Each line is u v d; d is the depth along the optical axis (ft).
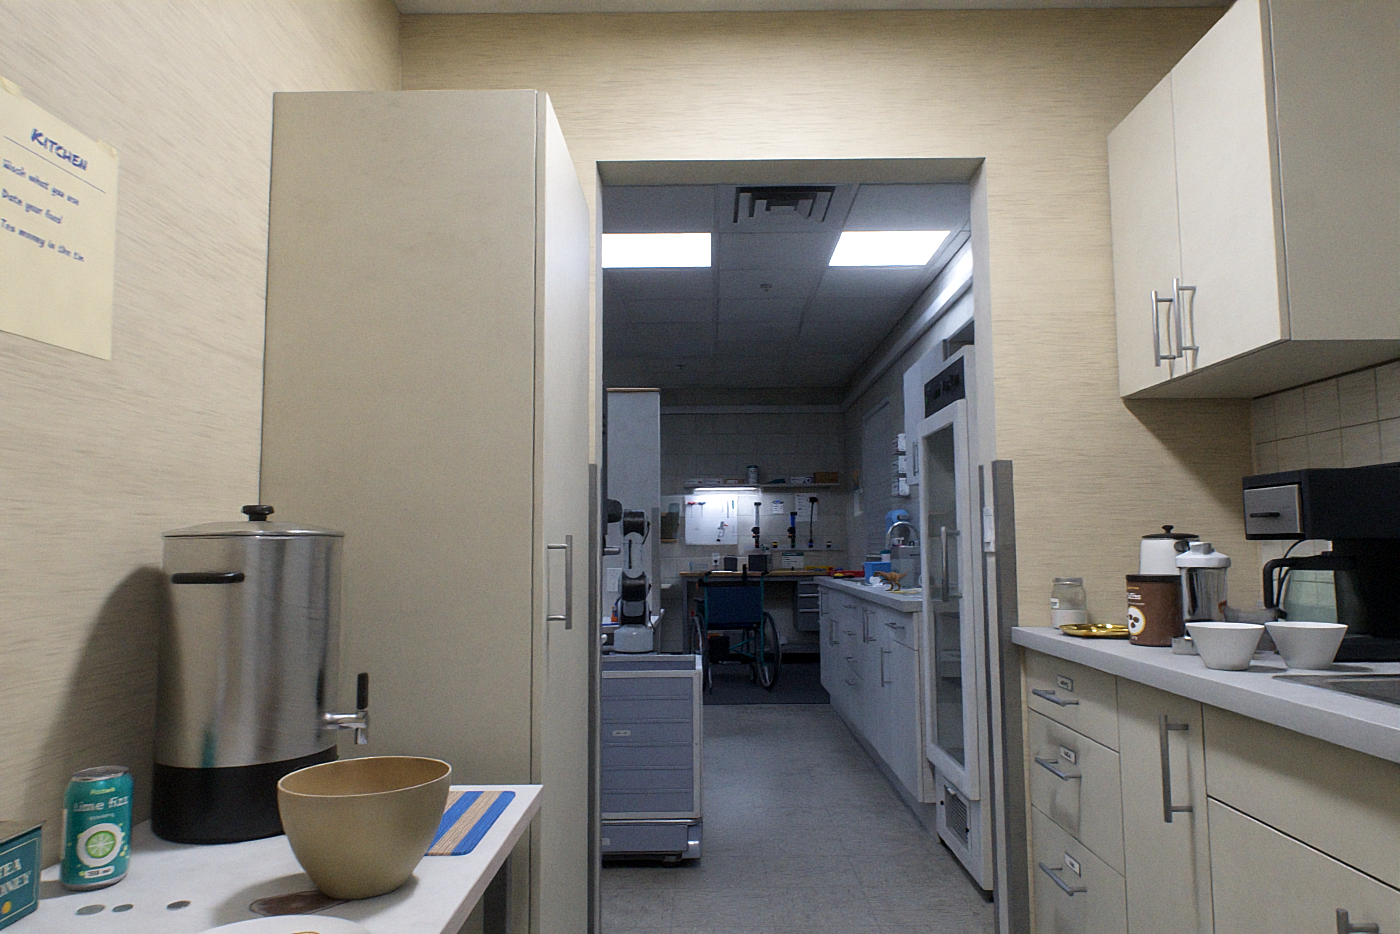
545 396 5.326
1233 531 7.339
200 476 4.640
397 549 5.212
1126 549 7.328
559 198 5.892
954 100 7.664
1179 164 6.436
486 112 5.442
